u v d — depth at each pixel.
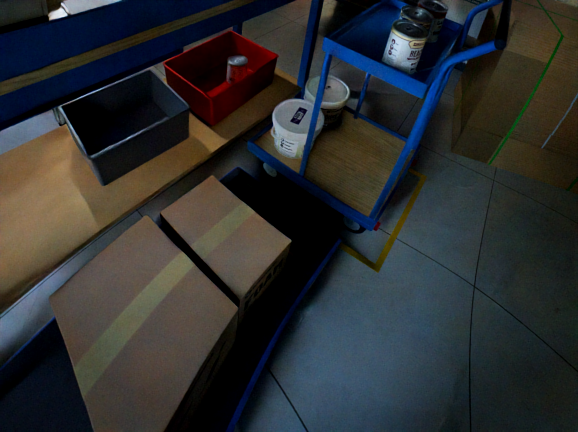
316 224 1.021
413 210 1.282
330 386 0.738
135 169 1.012
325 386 0.737
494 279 1.022
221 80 1.574
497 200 1.355
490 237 1.174
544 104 1.361
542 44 1.289
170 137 1.112
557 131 1.371
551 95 1.334
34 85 0.550
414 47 0.832
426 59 0.961
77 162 0.969
